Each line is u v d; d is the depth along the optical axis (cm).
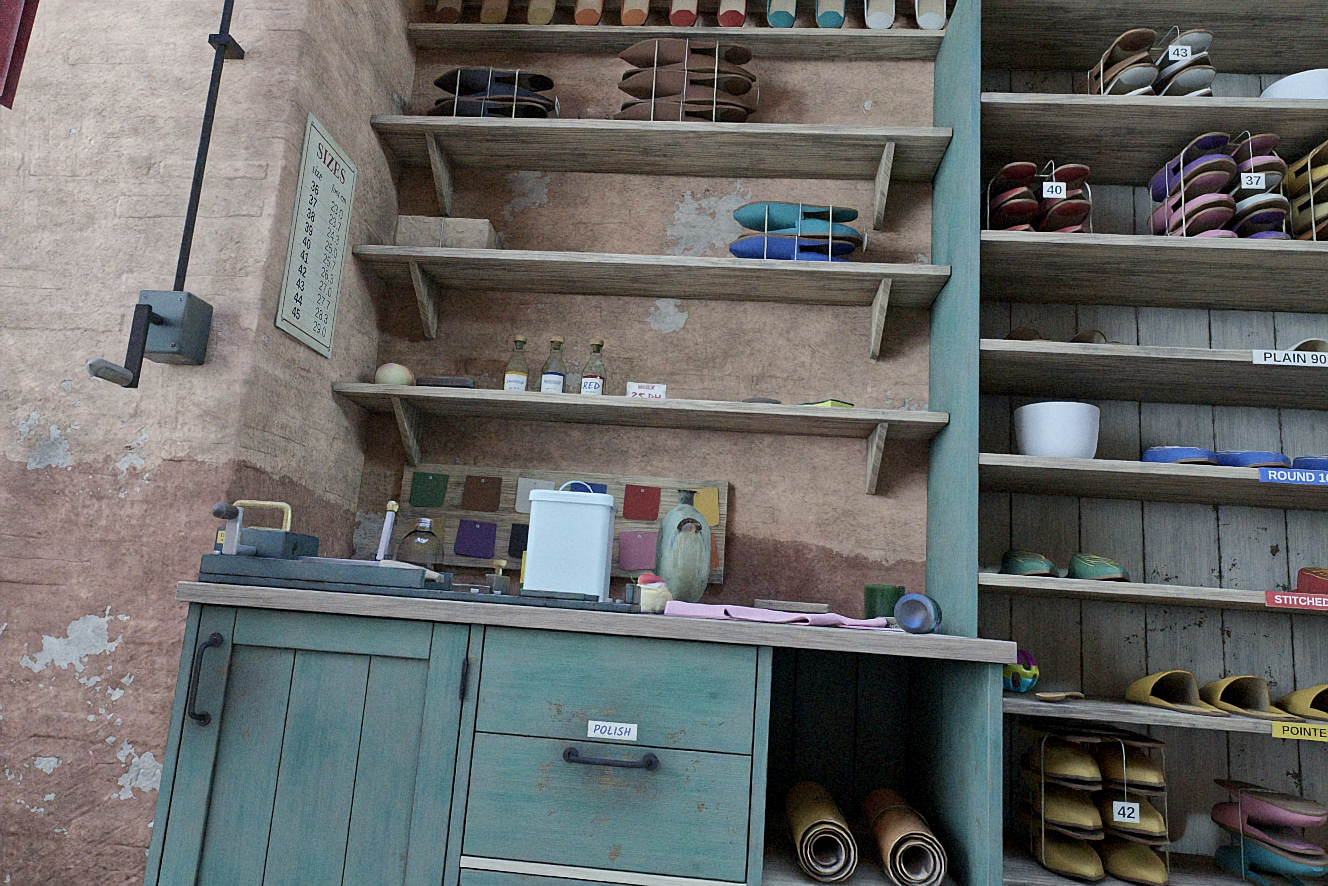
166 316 148.0
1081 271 175.7
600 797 125.5
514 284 200.1
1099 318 192.3
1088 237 163.2
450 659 130.8
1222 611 179.3
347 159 183.9
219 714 132.0
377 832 127.7
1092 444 164.5
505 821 125.9
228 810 129.9
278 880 127.6
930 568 181.7
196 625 134.8
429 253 186.8
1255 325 189.3
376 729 130.4
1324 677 175.4
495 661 130.2
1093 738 149.2
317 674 132.6
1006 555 167.4
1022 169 170.5
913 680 174.4
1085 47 195.2
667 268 184.2
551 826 125.3
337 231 181.2
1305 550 180.1
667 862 123.2
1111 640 179.8
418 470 197.9
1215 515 182.8
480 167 210.3
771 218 188.9
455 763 128.2
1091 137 179.2
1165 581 181.1
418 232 190.4
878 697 179.2
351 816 128.4
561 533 158.0
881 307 185.5
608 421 193.4
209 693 132.7
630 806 125.0
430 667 130.8
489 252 185.7
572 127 189.7
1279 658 176.7
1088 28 189.0
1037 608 182.1
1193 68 169.7
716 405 175.8
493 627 131.2
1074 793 155.6
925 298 190.6
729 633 126.9
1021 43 195.4
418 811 127.1
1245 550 181.0
